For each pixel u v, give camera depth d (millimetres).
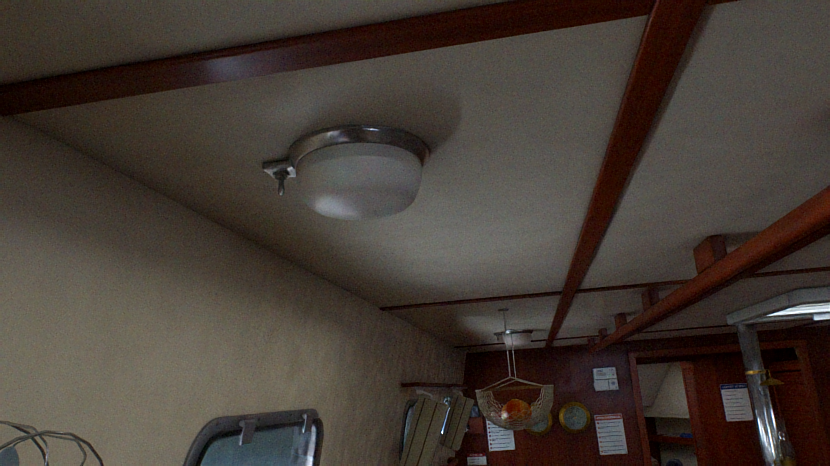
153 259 619
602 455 3253
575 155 593
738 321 2155
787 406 4611
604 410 3308
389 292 1296
